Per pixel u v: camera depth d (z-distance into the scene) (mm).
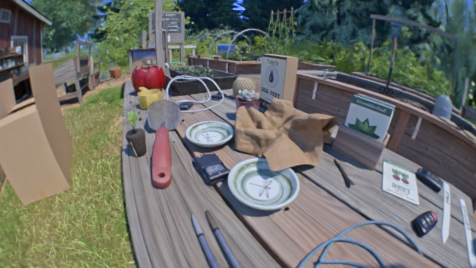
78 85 2319
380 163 264
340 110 1440
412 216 136
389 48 6088
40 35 2825
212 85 688
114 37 7059
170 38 4166
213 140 329
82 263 377
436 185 156
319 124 268
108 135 1455
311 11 10347
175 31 4158
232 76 712
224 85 722
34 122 540
